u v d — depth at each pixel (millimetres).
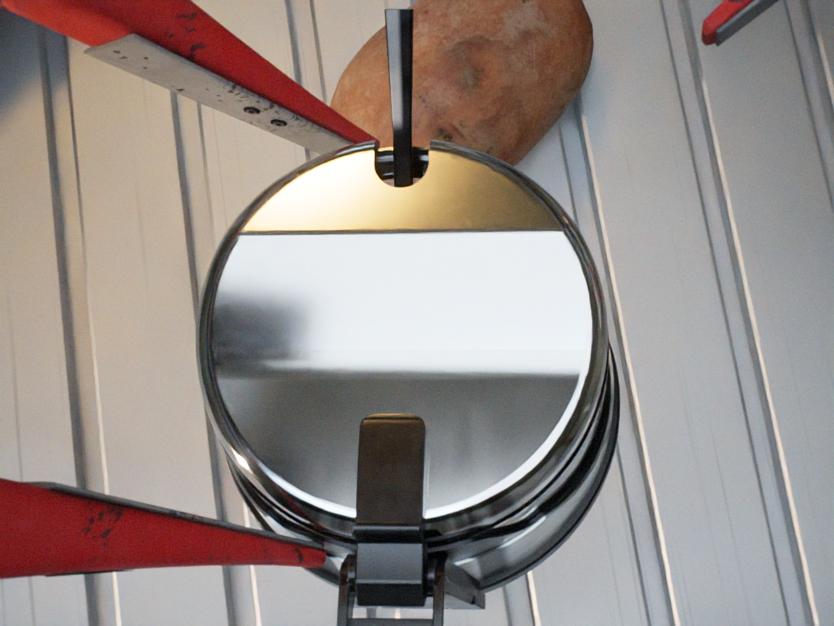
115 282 597
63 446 580
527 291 340
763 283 598
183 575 567
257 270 346
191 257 601
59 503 294
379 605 324
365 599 323
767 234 603
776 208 606
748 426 584
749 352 603
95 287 596
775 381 588
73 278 610
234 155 611
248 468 336
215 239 602
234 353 343
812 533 572
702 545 571
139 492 575
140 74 334
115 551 302
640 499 587
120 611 563
